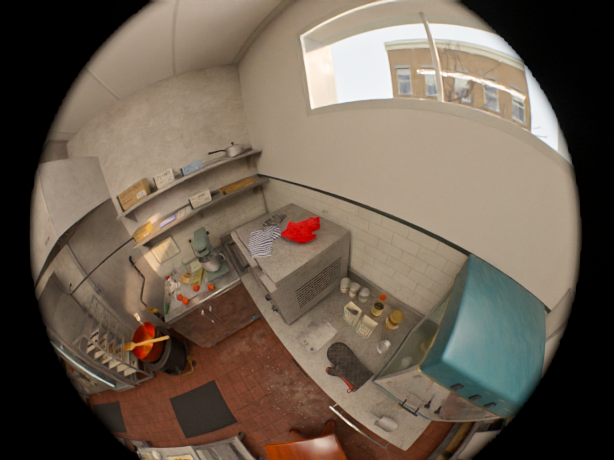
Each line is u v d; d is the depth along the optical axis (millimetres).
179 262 1461
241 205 1752
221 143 1306
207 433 516
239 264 820
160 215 1159
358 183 751
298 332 865
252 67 827
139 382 650
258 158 1538
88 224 510
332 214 1033
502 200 228
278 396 1050
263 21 373
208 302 1161
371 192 714
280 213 1113
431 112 317
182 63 514
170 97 729
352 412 437
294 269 706
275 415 864
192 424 549
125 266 963
